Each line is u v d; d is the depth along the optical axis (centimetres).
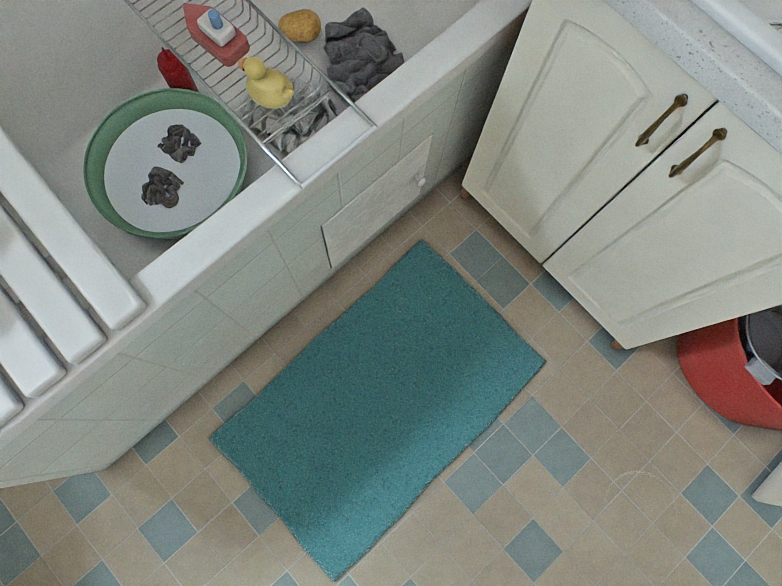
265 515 125.7
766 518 126.0
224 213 81.1
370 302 136.7
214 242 80.0
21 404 73.3
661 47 62.9
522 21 92.5
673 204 81.7
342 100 129.8
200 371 121.3
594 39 72.2
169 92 116.9
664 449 129.5
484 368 133.4
